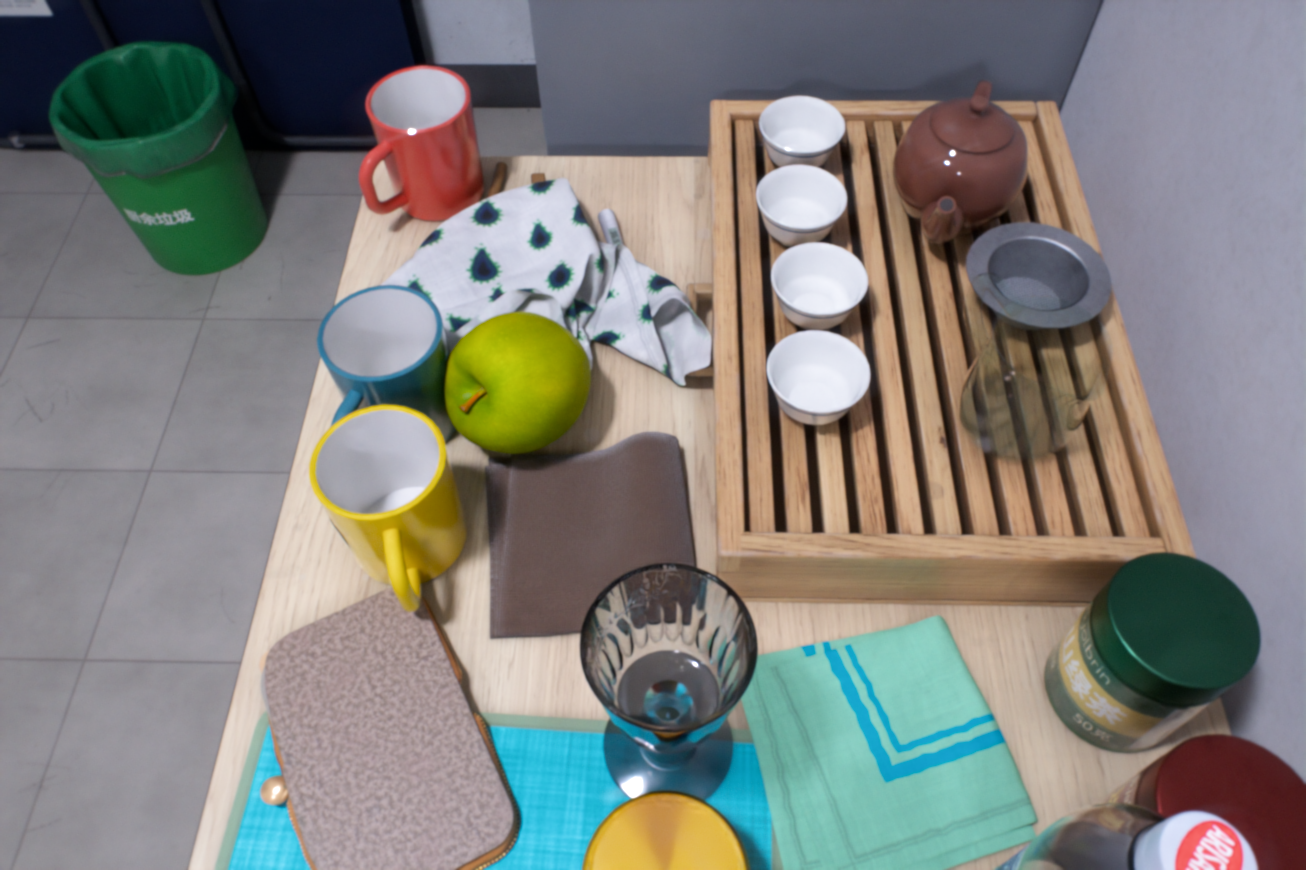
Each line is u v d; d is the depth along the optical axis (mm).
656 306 727
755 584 608
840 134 732
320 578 642
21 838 1245
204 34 1743
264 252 1793
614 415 709
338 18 1711
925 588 607
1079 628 549
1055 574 588
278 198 1870
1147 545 576
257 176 1904
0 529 1487
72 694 1346
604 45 836
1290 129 551
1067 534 588
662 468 655
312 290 1742
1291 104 551
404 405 640
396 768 558
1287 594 550
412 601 581
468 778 555
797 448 624
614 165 853
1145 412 627
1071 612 622
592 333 743
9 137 1898
